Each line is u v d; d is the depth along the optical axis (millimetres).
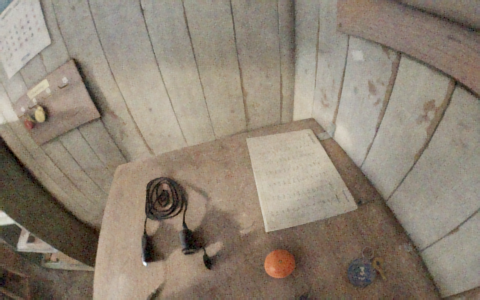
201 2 415
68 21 298
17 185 466
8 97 313
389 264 244
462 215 147
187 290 267
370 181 395
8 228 550
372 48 275
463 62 103
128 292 255
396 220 304
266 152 502
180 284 275
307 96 615
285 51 585
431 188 217
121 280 273
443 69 139
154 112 620
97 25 354
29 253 745
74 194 758
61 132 510
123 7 351
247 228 354
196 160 516
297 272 276
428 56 156
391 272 231
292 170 446
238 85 639
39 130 458
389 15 188
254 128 790
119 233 357
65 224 768
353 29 283
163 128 676
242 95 672
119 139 646
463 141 143
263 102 713
